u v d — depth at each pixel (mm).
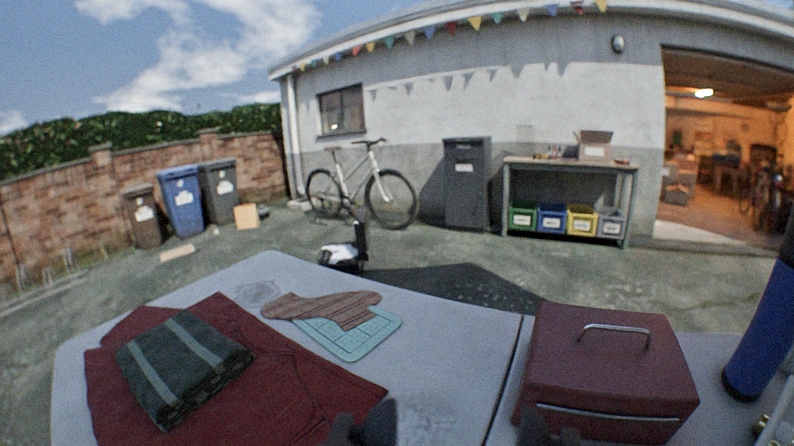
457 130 3027
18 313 824
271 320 450
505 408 254
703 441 106
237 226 3605
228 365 288
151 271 2108
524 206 2787
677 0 1220
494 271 1983
